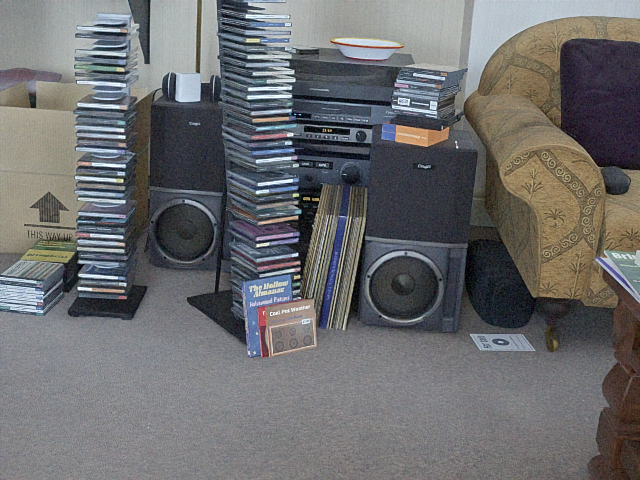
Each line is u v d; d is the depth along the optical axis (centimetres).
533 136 231.4
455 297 249.7
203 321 249.9
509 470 188.1
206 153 273.9
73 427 192.9
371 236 245.5
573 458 194.2
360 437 196.9
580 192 225.9
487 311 258.3
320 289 247.3
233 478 178.9
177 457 184.7
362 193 264.2
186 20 373.7
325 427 199.9
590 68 277.0
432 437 198.8
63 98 323.8
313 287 248.5
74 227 286.9
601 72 276.9
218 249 258.6
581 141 274.6
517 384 225.9
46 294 246.6
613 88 273.1
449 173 238.4
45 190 283.8
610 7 329.6
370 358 234.6
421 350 241.3
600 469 180.2
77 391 207.9
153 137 274.1
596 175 226.0
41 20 376.8
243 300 229.0
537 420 209.1
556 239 229.6
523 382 227.2
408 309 251.4
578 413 213.6
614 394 173.9
